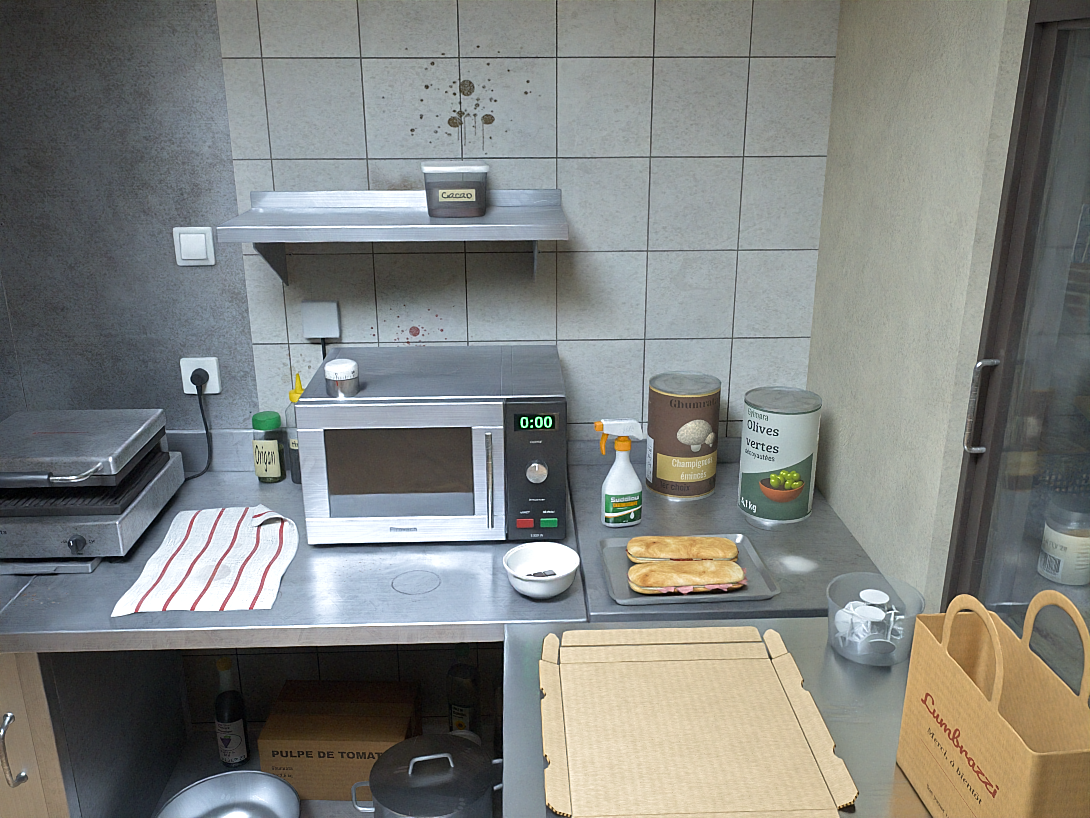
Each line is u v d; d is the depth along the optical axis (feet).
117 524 5.839
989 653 4.079
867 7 6.009
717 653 4.998
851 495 6.427
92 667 6.152
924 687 3.953
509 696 4.690
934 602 5.327
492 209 6.669
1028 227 4.464
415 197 6.776
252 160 6.679
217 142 6.628
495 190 6.783
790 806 3.966
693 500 6.849
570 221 6.902
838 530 6.392
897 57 5.558
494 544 6.213
